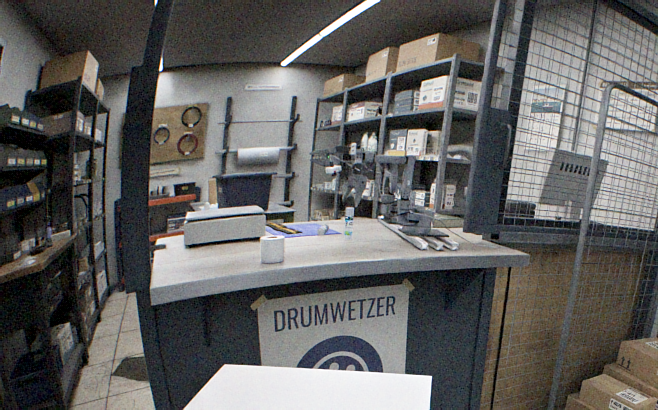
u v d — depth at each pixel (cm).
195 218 112.4
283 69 397.7
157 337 100.6
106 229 352.3
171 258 103.3
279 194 478.9
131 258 86.3
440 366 172.9
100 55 193.3
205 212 121.8
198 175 401.5
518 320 194.1
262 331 122.6
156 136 340.2
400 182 415.4
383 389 77.2
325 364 141.4
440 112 277.9
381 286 142.0
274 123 429.0
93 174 251.3
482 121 129.6
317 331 134.6
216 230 118.4
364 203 483.7
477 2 236.9
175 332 104.8
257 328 121.4
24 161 111.9
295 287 123.7
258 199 238.2
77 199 309.2
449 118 266.9
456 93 269.4
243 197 230.7
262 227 127.3
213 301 108.9
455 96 270.3
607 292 223.8
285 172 469.9
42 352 172.1
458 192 350.6
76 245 330.1
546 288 196.0
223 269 93.9
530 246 179.0
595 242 186.5
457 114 282.9
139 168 77.1
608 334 233.6
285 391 72.0
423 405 74.3
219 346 115.6
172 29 203.2
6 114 77.1
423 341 162.8
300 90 425.9
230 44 285.9
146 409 198.5
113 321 296.3
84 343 222.8
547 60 249.3
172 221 382.1
